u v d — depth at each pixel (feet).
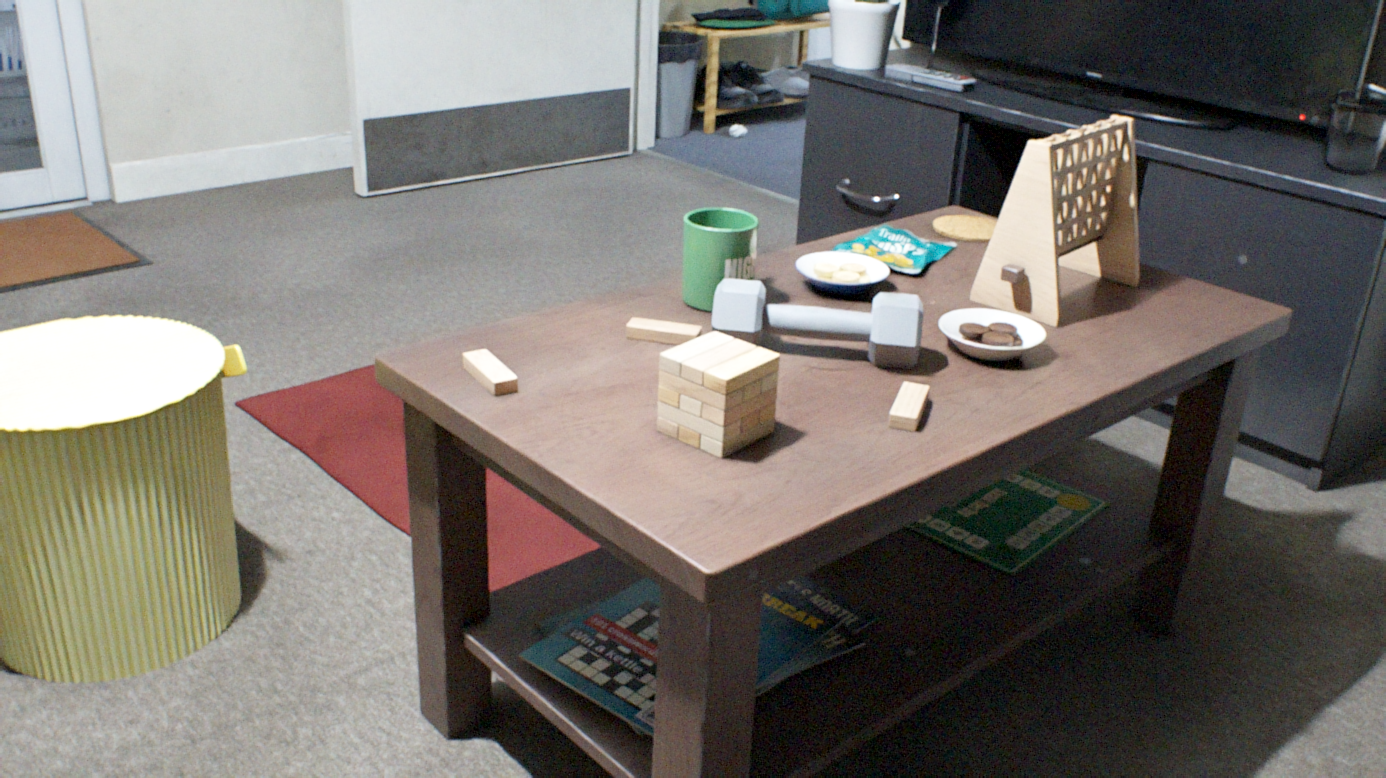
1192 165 6.621
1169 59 7.286
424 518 4.337
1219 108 7.668
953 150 7.776
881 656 4.460
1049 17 7.788
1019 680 5.122
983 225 5.692
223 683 4.888
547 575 4.826
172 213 10.014
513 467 3.668
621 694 4.149
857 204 8.464
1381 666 5.315
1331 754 4.798
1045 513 5.398
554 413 3.841
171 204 10.220
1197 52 7.154
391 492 6.208
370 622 5.282
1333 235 6.214
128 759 4.491
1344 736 4.897
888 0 8.410
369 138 10.404
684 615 3.326
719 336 3.798
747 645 3.401
